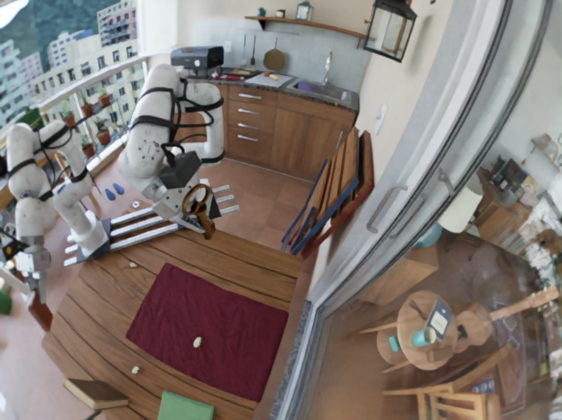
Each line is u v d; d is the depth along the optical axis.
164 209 0.371
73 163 0.399
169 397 0.386
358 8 1.161
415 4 0.391
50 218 0.294
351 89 1.776
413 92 0.416
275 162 2.045
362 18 1.224
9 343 0.491
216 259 0.707
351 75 1.670
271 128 1.780
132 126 0.273
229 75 1.651
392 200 0.599
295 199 1.996
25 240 0.214
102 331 0.456
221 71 1.755
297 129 1.720
